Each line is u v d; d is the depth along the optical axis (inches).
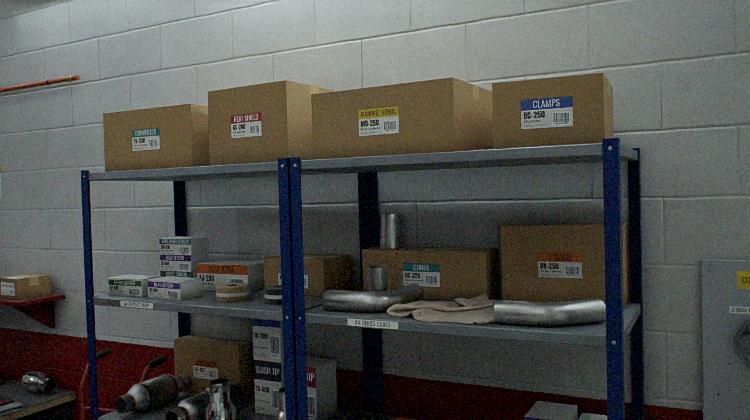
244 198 104.78
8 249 134.43
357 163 72.33
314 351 99.39
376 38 92.70
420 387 91.22
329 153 76.30
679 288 75.25
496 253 83.93
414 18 89.84
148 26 113.59
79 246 123.93
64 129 124.90
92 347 93.72
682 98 74.46
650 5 75.72
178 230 110.47
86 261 93.71
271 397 94.29
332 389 93.41
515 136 67.07
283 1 100.01
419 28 89.54
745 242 71.94
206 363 103.94
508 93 67.24
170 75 111.50
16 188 132.51
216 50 106.54
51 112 126.57
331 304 76.73
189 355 105.57
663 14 75.10
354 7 94.21
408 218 91.25
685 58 74.17
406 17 90.40
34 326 131.21
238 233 105.60
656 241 76.26
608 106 67.74
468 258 81.12
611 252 59.87
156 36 112.76
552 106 65.37
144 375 107.98
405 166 74.71
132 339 117.96
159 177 88.85
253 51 103.00
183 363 106.22
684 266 74.93
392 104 71.92
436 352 89.90
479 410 87.23
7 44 132.47
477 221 86.52
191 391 105.63
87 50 121.15
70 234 125.05
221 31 105.93
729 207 72.57
